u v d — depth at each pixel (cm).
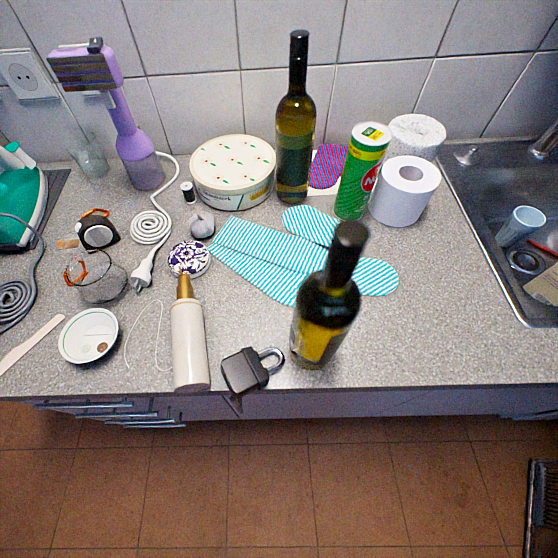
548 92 65.7
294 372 47.4
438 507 109.3
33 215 64.5
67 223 66.9
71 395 47.9
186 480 117.6
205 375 43.8
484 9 53.2
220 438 124.5
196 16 53.5
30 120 69.4
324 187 67.8
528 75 62.7
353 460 118.1
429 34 56.3
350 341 49.5
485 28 55.6
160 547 107.7
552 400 84.0
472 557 102.0
